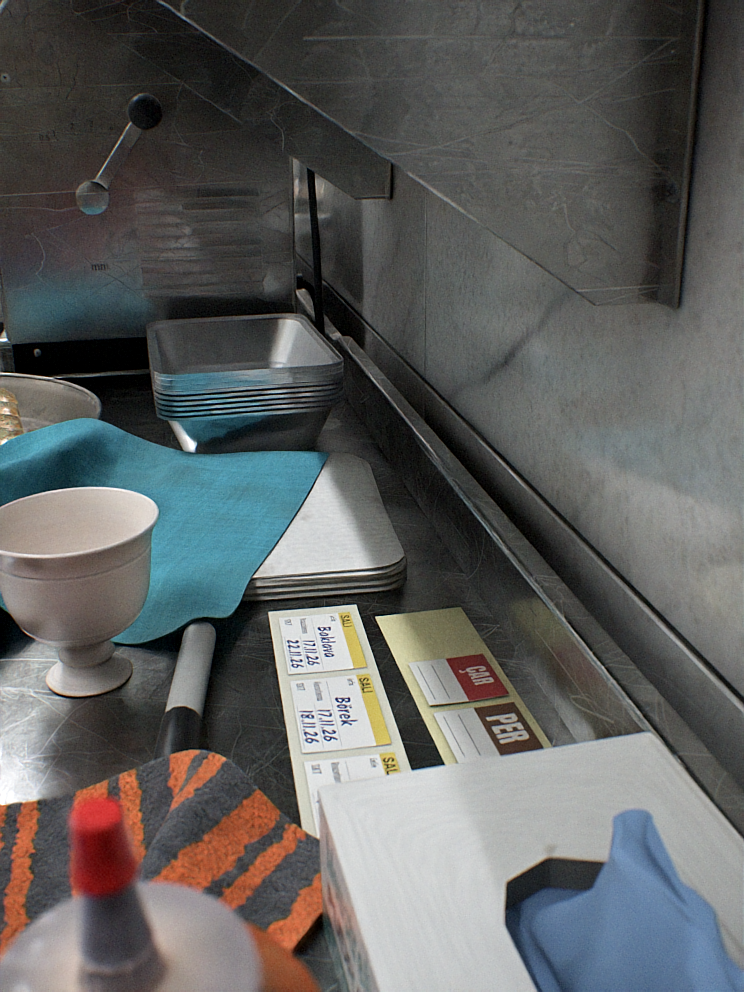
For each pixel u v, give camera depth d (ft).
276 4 1.098
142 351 3.304
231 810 1.209
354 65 1.139
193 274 3.248
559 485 1.762
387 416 2.560
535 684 1.592
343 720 1.494
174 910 0.491
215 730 1.479
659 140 1.245
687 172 1.221
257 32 1.104
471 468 2.290
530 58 1.176
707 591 1.280
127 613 1.517
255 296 3.316
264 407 2.521
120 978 0.431
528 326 1.849
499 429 2.067
